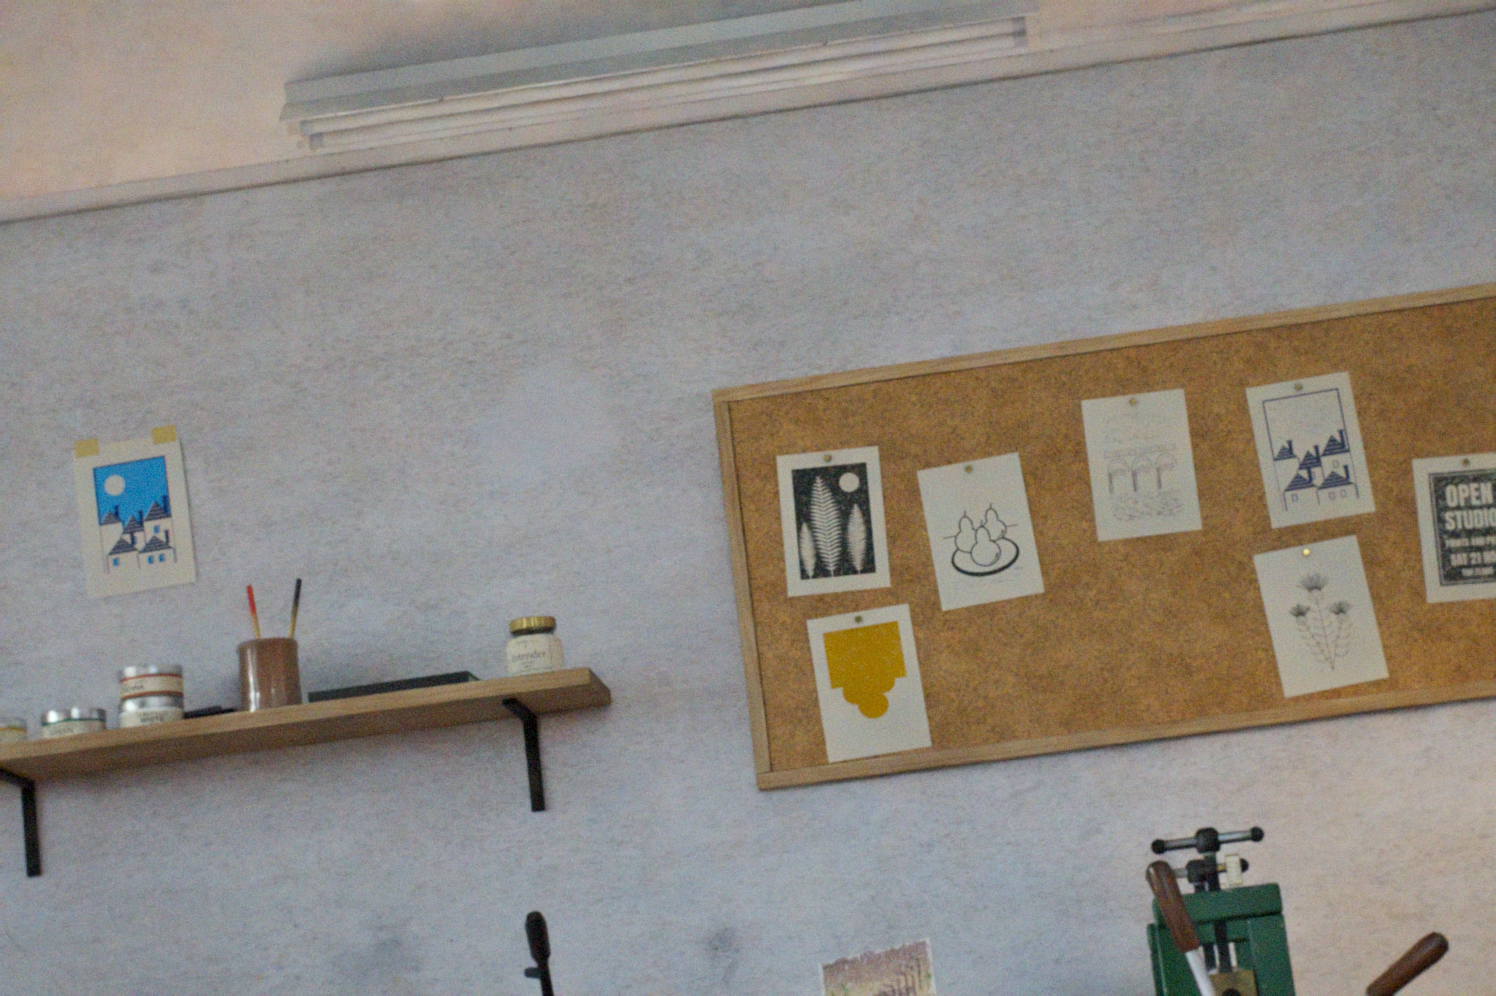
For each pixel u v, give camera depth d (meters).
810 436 4.355
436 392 4.437
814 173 4.448
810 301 4.412
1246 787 4.221
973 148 4.434
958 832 4.245
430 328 4.456
